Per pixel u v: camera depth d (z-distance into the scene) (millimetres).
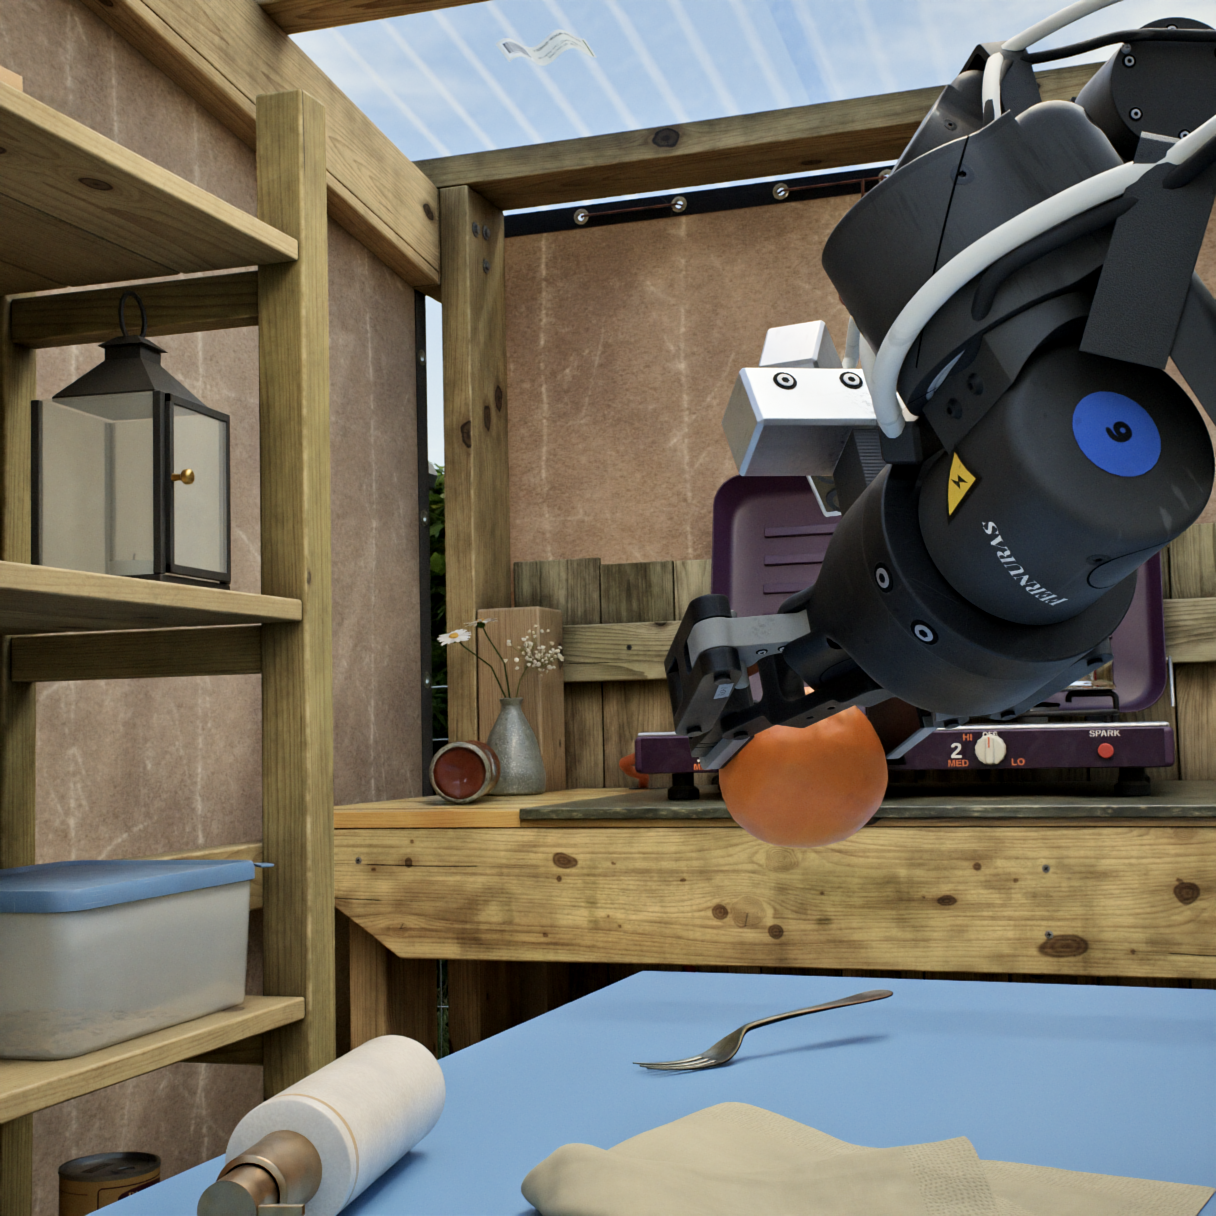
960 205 413
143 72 1906
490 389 2568
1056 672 457
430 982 2084
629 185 2543
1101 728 1827
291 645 1388
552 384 2651
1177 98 690
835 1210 698
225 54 1974
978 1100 924
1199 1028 1126
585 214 2646
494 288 2602
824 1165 730
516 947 1869
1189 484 408
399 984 2003
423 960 2068
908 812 1731
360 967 1979
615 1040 1122
